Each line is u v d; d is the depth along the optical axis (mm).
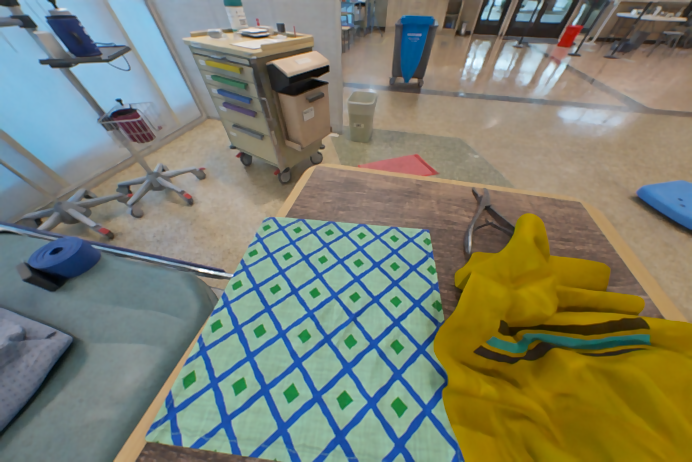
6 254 525
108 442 317
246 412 173
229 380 187
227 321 220
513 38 7549
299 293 241
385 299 238
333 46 1864
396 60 3390
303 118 1358
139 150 2003
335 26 1761
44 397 347
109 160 1815
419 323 222
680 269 1319
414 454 159
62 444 313
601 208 1679
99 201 1448
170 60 2138
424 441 164
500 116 2870
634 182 1919
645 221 1592
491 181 1891
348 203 345
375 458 158
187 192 1718
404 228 309
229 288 244
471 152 2221
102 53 1072
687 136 2565
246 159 1927
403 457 158
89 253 499
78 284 476
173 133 2283
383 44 6336
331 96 2169
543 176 1956
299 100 1272
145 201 1639
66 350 392
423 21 2680
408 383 188
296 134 1422
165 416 171
